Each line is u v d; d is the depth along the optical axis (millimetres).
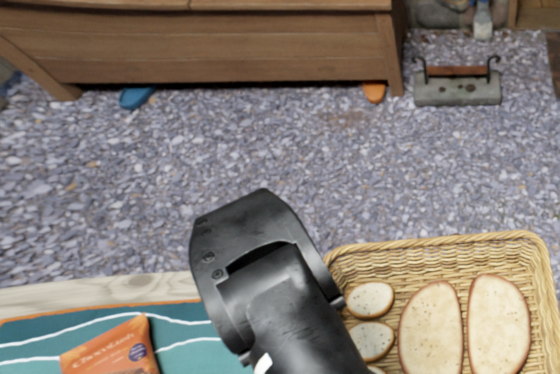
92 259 1523
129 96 1879
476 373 645
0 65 1850
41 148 1750
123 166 1736
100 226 1594
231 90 1969
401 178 1769
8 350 668
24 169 1700
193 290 718
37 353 665
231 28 1690
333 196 1717
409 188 1756
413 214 1684
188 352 668
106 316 690
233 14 1649
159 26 1658
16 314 693
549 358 661
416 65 2130
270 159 1793
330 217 1669
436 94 1956
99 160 1744
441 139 1887
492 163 1845
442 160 1841
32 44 1686
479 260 745
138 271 1507
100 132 1800
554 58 2175
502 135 1932
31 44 1686
